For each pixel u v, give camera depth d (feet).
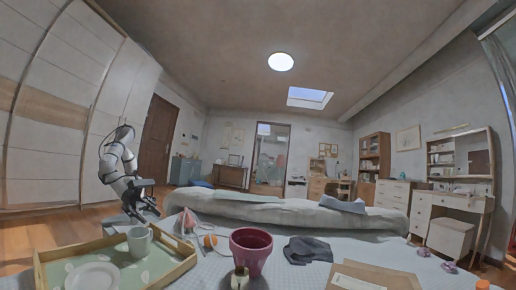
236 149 14.313
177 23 4.338
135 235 0.958
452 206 2.445
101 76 2.816
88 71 2.250
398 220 2.031
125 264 0.675
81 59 1.846
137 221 2.211
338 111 12.209
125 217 2.303
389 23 3.188
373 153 8.803
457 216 2.617
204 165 14.318
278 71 8.019
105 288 0.365
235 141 14.390
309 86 9.159
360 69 6.301
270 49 6.228
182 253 1.141
